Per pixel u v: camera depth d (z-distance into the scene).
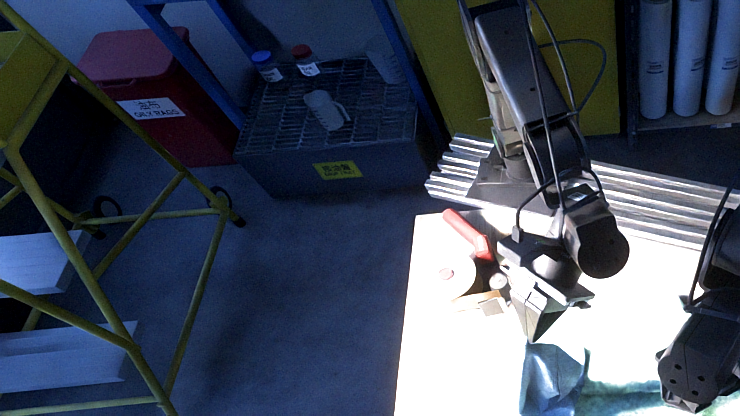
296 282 1.982
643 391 0.892
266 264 2.023
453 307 0.948
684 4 1.793
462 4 0.605
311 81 2.154
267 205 2.161
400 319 1.902
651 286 0.995
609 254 0.556
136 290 1.974
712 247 0.444
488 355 0.897
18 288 1.282
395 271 2.000
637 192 1.051
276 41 2.187
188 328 1.786
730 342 0.435
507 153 0.952
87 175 2.251
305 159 2.009
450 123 2.108
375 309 1.923
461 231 1.012
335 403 1.754
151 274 2.007
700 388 0.452
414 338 0.949
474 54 0.685
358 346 1.853
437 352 0.919
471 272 0.950
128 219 2.013
